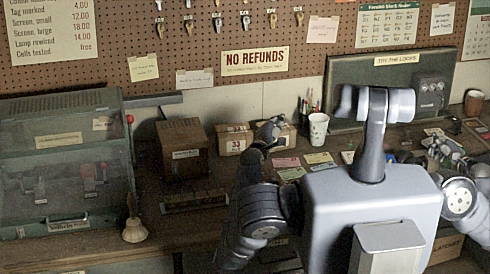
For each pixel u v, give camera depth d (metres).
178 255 1.857
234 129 2.231
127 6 2.014
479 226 1.344
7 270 1.690
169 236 1.818
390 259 1.133
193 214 1.915
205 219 1.893
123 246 1.775
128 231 1.793
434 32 2.371
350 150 2.254
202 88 2.260
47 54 2.020
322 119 2.286
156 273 1.842
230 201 1.673
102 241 1.794
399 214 1.217
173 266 1.845
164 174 2.046
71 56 2.046
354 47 2.314
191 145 2.016
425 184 1.247
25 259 1.713
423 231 1.250
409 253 1.132
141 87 2.174
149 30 2.076
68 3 1.953
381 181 1.255
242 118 2.368
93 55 2.065
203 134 2.060
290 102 2.387
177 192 2.020
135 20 2.046
